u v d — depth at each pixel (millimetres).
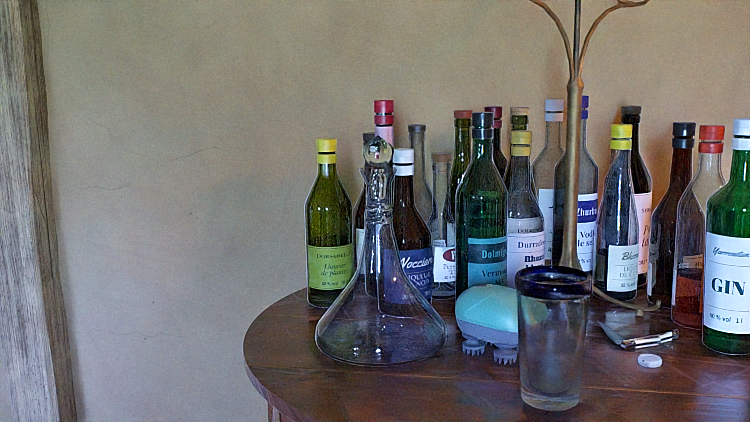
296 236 1631
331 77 1548
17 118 1637
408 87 1520
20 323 1720
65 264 1764
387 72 1523
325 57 1543
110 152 1684
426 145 1534
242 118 1605
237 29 1570
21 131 1641
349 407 882
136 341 1764
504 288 1032
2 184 1673
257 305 1682
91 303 1769
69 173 1716
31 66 1639
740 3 1366
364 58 1527
